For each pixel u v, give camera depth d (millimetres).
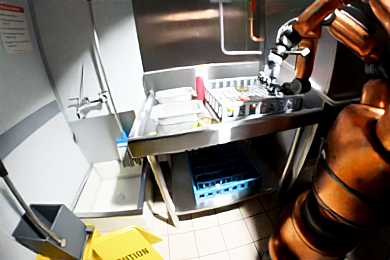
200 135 583
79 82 1021
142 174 1244
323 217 488
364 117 312
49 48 831
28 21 645
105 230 981
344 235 401
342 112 401
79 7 759
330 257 420
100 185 1399
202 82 917
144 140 552
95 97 1110
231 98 974
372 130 270
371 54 321
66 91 1025
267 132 643
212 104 853
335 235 416
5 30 478
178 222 1002
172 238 984
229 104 670
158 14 911
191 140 587
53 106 970
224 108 678
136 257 562
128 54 1012
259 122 608
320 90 643
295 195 1180
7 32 495
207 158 1235
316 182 472
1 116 509
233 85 1243
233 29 1049
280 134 1077
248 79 1238
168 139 566
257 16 1017
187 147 600
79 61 946
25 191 594
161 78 1110
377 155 238
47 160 840
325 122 716
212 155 1390
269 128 634
